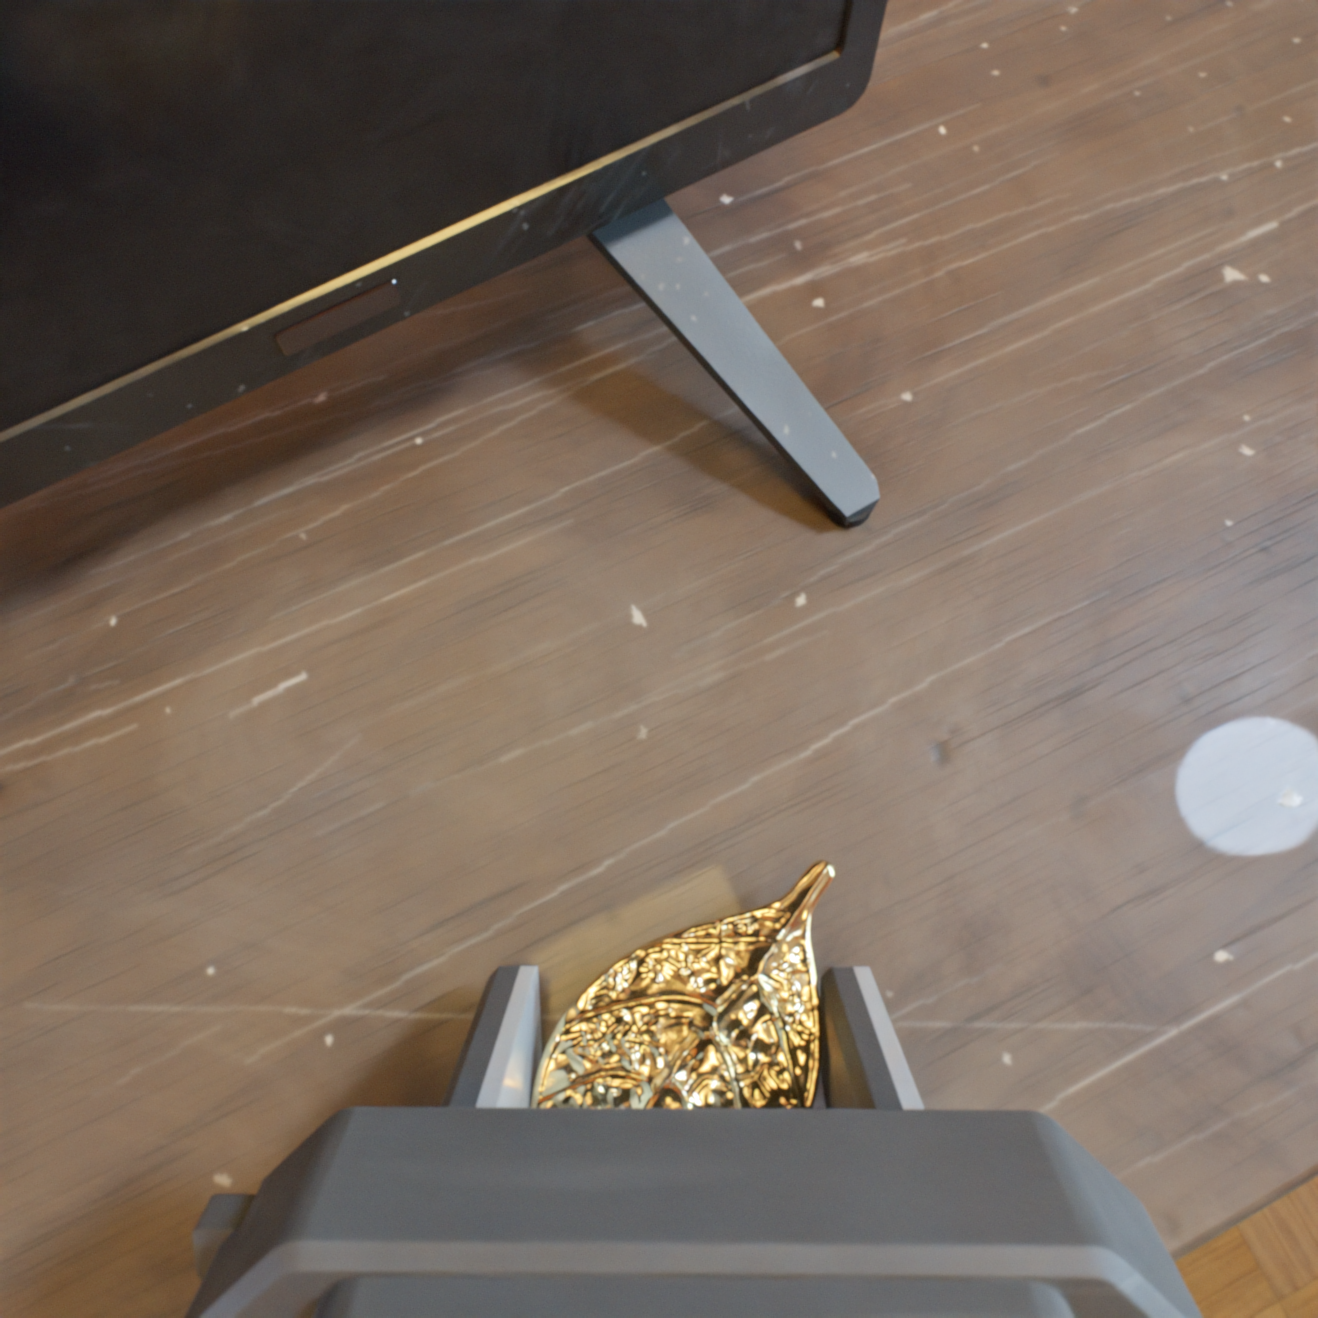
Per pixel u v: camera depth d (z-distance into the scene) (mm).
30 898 223
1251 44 301
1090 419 262
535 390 263
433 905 223
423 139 179
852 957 221
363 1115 138
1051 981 219
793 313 271
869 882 226
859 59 218
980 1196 125
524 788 231
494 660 241
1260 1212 897
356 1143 134
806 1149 132
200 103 154
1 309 165
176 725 235
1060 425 261
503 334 268
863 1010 185
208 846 227
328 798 230
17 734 234
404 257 198
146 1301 200
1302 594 247
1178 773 234
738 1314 113
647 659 241
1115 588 248
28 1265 201
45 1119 209
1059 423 261
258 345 197
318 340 203
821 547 250
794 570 248
